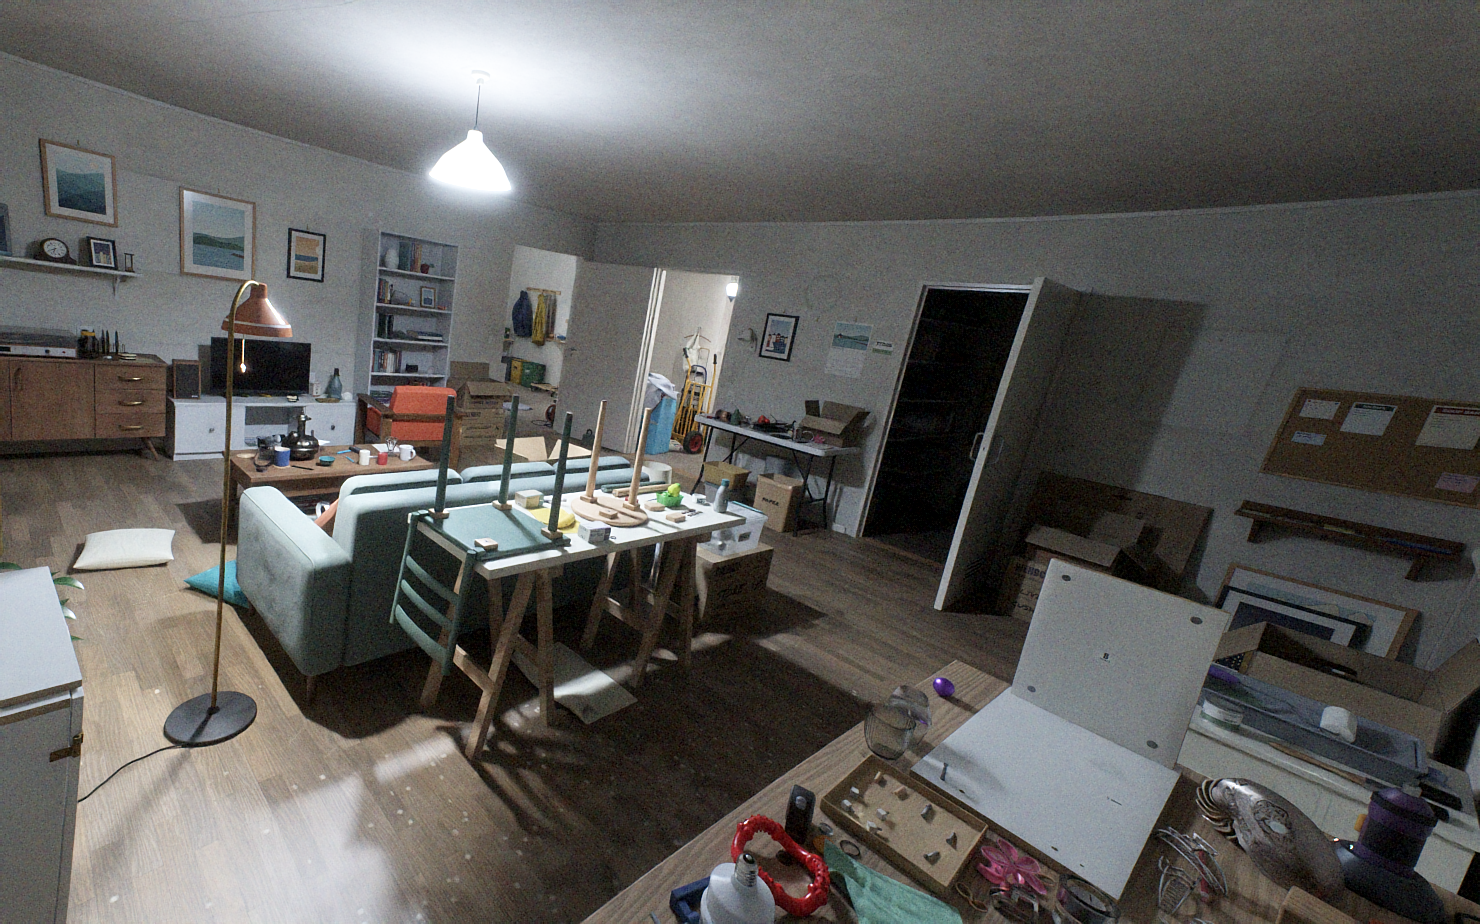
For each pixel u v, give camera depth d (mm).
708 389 8085
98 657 2573
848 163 3574
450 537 2151
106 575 3174
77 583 2002
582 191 5537
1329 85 2311
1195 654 1449
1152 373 4073
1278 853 1257
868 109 2726
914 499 6423
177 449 4899
